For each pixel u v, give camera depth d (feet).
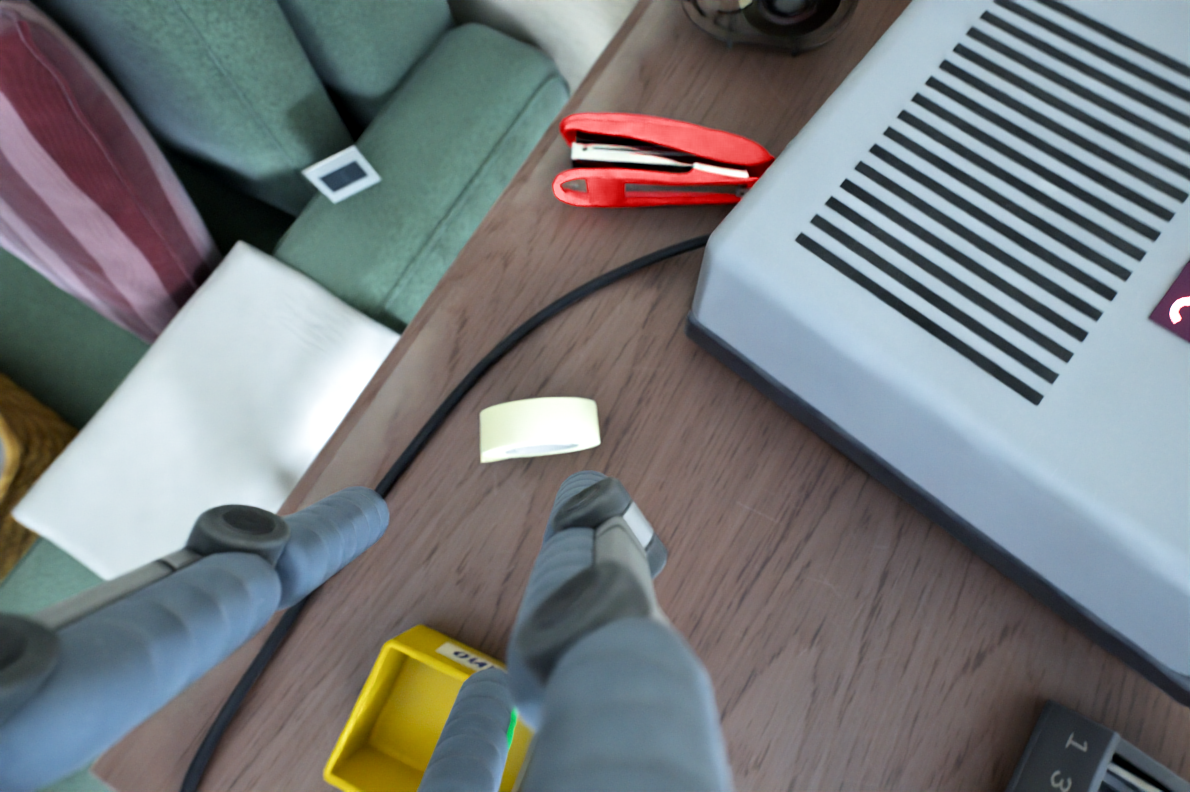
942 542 0.895
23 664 0.200
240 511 0.338
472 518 0.934
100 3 1.338
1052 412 0.557
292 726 0.870
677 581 0.897
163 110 1.692
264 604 0.302
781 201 0.624
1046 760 0.783
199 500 1.542
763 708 0.849
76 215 1.430
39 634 0.213
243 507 0.346
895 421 0.651
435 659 0.784
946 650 0.858
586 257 1.038
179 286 1.715
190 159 2.022
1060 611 0.801
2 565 1.984
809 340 0.631
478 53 1.874
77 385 2.242
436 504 0.941
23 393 2.179
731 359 0.879
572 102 1.119
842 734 0.837
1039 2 0.671
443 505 0.941
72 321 2.316
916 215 0.613
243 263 1.701
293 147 1.756
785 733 0.840
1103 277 0.588
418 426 0.974
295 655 0.894
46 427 2.018
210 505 1.532
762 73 1.117
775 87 1.109
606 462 0.947
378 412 0.983
